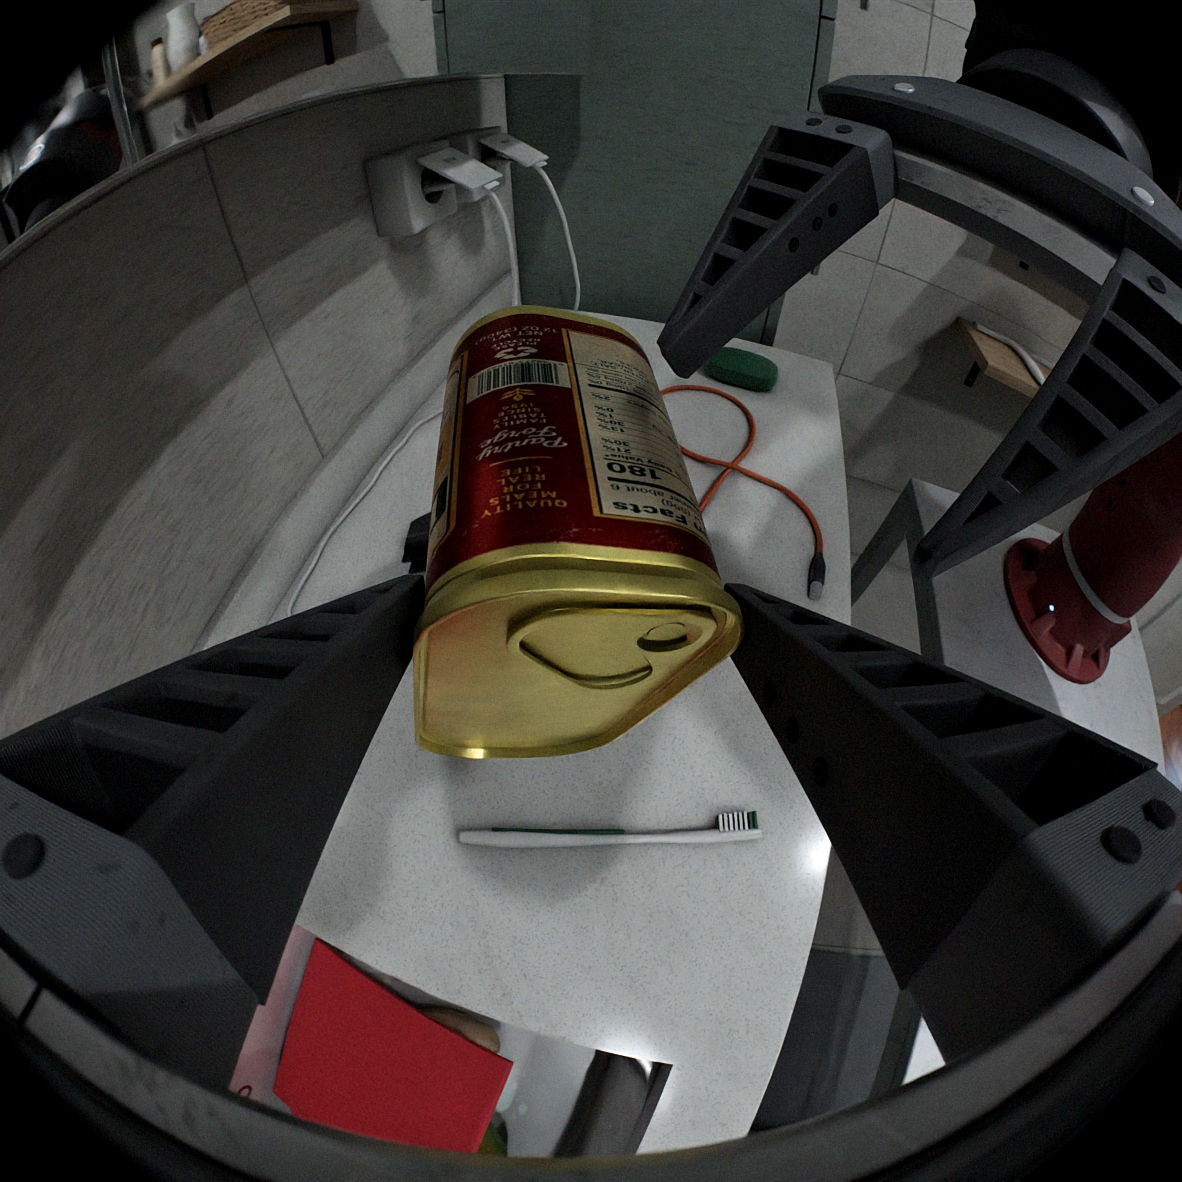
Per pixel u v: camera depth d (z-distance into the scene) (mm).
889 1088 209
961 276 691
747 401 523
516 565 67
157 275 181
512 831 283
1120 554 293
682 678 106
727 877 272
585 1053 319
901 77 59
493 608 72
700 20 282
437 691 100
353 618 68
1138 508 256
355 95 240
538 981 238
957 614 430
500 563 68
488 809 298
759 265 89
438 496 85
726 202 489
